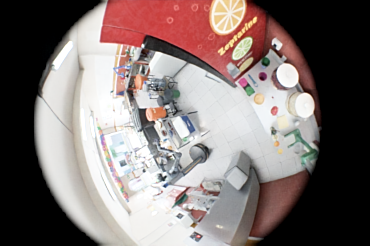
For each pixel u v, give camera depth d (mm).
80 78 1723
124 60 2777
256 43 397
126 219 1835
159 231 1331
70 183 563
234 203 914
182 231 1184
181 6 135
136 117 2455
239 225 518
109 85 3378
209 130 2187
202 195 1724
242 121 1569
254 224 585
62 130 789
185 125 1826
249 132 1497
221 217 790
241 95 1461
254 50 488
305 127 345
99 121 5020
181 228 1292
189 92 2363
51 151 414
